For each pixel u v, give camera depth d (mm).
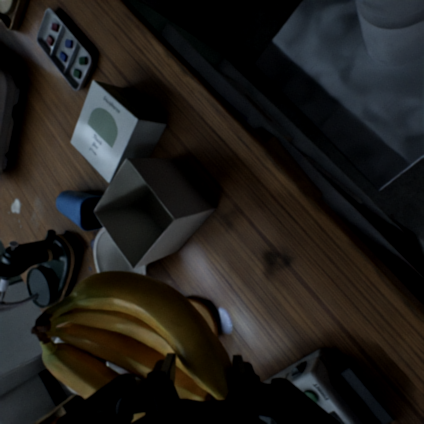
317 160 1133
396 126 431
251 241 434
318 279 391
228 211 446
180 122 469
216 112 435
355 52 444
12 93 642
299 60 486
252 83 1345
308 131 1250
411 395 352
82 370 282
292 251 404
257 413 181
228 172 438
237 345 470
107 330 304
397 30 304
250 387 165
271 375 446
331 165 1109
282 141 811
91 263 631
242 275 449
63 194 577
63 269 623
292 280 410
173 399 146
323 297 391
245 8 1315
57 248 616
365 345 372
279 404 177
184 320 240
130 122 436
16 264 542
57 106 621
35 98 657
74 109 595
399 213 1120
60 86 608
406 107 421
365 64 440
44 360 277
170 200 393
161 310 251
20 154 718
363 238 740
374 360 369
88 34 548
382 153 444
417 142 420
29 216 734
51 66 615
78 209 528
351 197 988
